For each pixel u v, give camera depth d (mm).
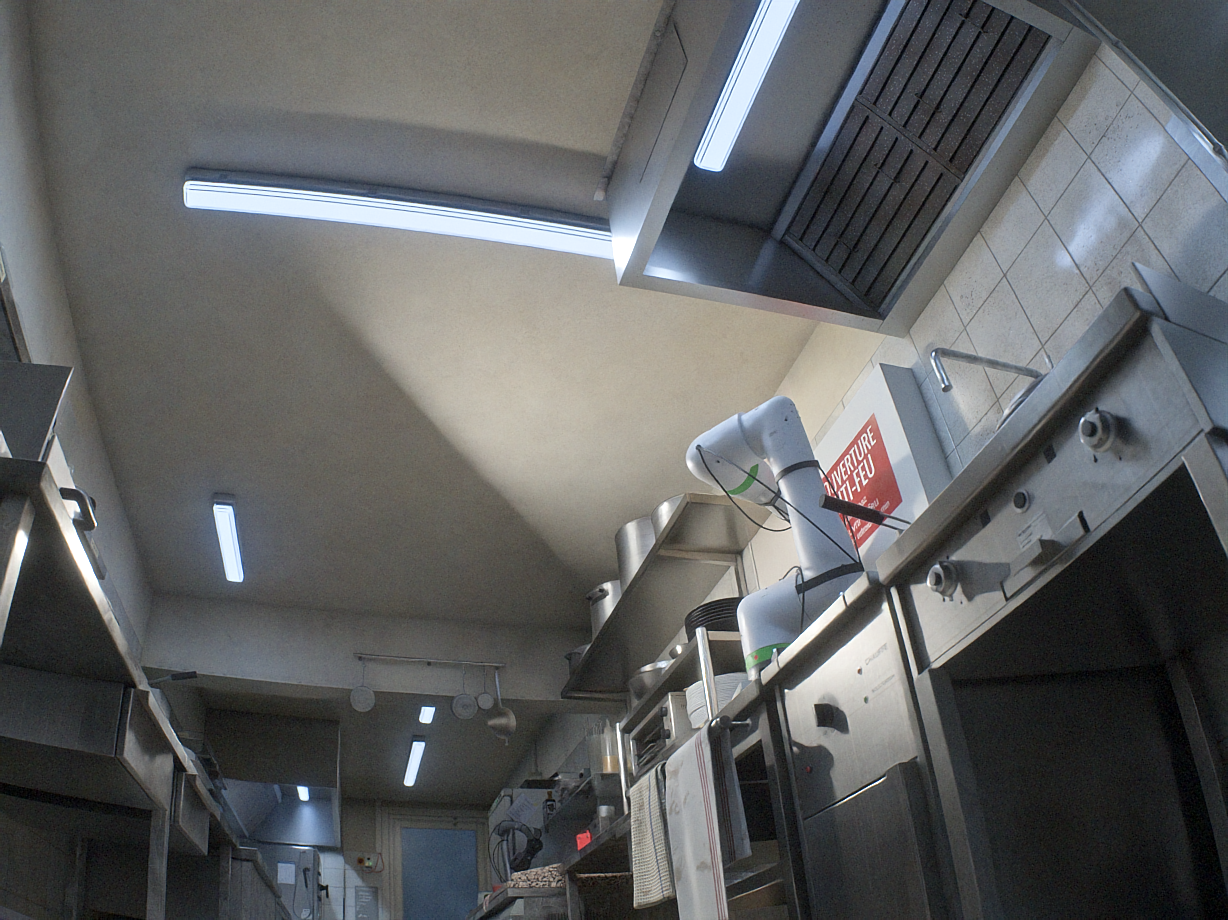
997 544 1031
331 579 4041
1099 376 868
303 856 6540
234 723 5691
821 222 2360
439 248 2498
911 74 1947
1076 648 1153
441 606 4348
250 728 5711
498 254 2543
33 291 2118
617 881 3241
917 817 1065
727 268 2331
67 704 1331
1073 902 1012
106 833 1918
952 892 986
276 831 7393
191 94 1936
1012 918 978
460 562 3999
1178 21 1889
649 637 3906
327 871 7338
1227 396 748
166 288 2468
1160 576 978
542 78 2066
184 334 2641
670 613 3719
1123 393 837
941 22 1825
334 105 2049
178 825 1779
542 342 2872
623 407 3188
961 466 2093
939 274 2192
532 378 3013
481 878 7785
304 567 3930
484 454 3343
